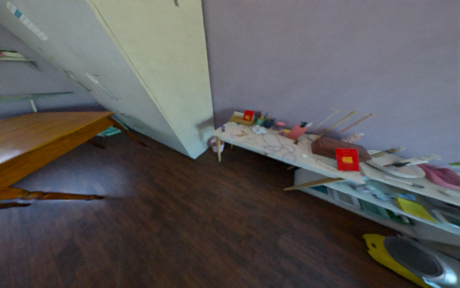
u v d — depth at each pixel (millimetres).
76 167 1204
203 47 651
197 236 739
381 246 647
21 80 1106
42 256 643
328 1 369
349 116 547
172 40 499
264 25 483
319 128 735
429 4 302
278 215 860
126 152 1434
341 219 848
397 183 482
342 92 534
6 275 583
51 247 676
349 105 561
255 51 572
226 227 786
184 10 477
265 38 515
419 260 585
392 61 400
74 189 992
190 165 1274
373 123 572
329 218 852
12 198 524
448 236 630
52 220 792
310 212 884
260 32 507
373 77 451
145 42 426
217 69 754
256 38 530
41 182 1041
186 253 670
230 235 748
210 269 619
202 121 1068
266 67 605
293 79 589
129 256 653
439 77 380
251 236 747
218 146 958
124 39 377
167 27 459
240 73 700
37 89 1200
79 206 875
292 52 508
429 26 324
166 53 506
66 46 555
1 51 936
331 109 562
